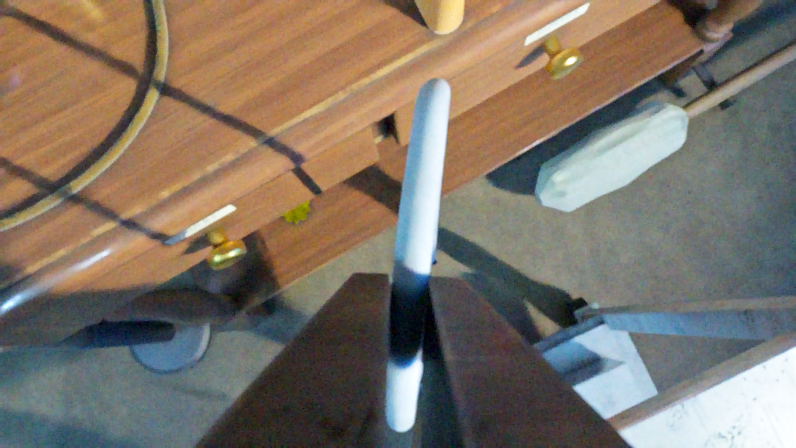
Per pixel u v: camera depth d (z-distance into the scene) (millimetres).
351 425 55
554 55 467
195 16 384
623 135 1032
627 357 904
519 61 485
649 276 1136
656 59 1020
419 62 378
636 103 1187
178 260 485
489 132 1012
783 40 1195
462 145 1010
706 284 1130
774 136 1167
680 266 1137
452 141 1012
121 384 1141
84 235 365
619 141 1027
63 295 376
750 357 374
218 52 379
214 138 371
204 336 1132
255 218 493
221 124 372
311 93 373
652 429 350
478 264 1151
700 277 1132
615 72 1019
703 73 1102
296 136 374
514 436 54
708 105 1071
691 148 1169
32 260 364
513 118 1014
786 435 346
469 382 66
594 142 1038
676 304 689
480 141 1010
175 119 374
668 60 1019
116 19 385
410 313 107
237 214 459
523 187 1170
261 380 64
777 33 1198
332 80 374
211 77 377
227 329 1011
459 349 76
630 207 1157
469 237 1159
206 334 1135
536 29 393
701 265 1135
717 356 1110
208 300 851
